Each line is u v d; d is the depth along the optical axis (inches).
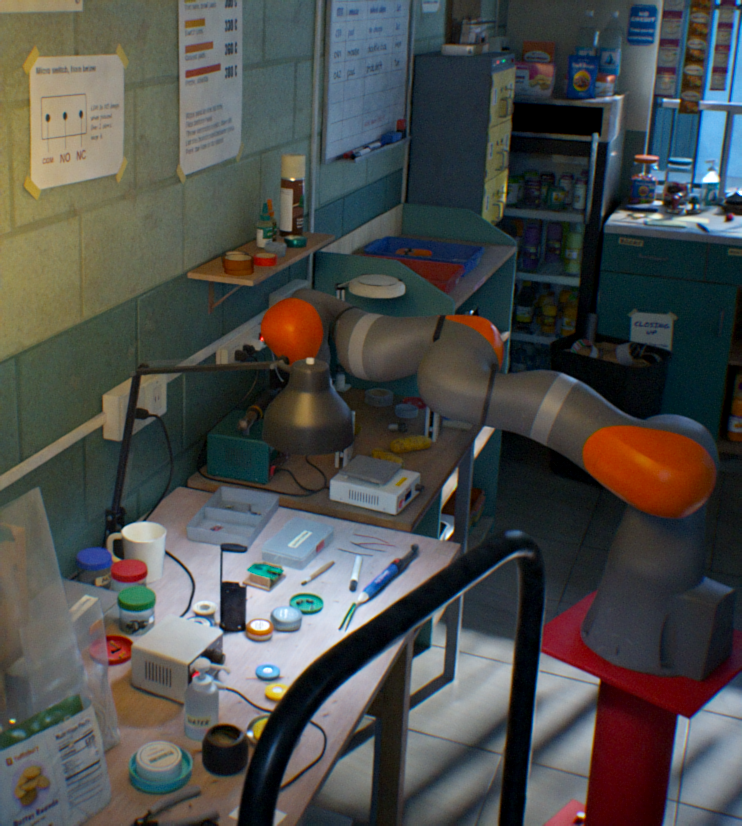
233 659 75.33
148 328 93.24
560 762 112.85
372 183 141.85
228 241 105.19
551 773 111.26
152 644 71.39
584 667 85.52
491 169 152.96
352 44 127.41
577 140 177.59
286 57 112.12
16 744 58.38
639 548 85.38
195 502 97.29
